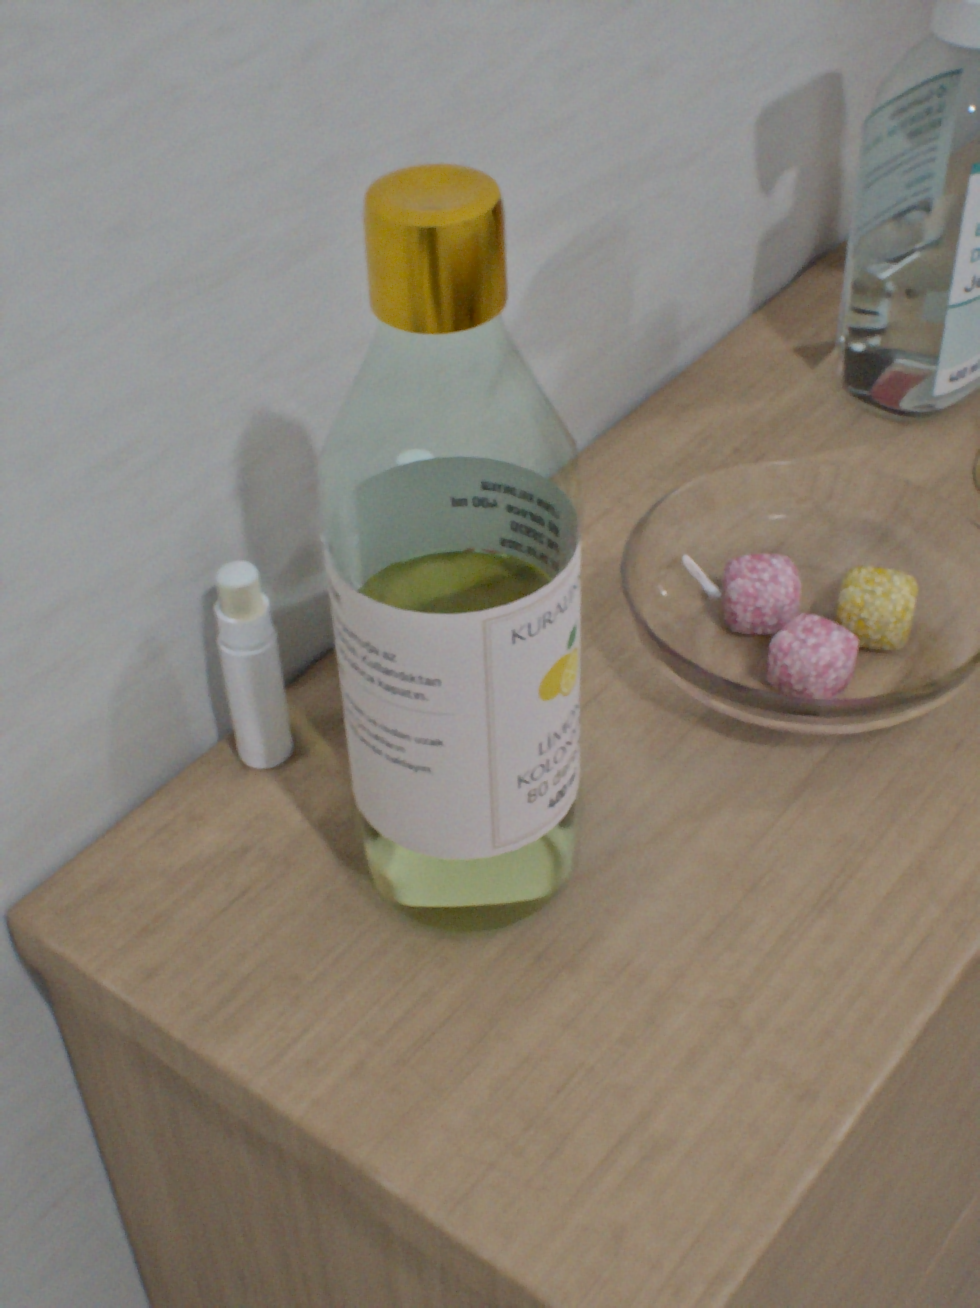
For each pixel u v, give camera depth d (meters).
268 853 0.513
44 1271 0.599
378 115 0.496
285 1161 0.483
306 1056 0.459
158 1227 0.598
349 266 0.512
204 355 0.478
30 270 0.417
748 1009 0.466
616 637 0.581
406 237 0.357
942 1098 0.670
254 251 0.477
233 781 0.536
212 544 0.513
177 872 0.509
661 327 0.681
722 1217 0.421
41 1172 0.574
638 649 0.576
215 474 0.502
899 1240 0.724
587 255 0.616
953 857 0.504
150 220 0.442
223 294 0.474
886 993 0.469
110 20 0.406
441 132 0.522
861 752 0.537
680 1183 0.428
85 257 0.429
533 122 0.557
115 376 0.454
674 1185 0.428
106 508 0.471
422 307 0.367
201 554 0.511
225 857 0.513
